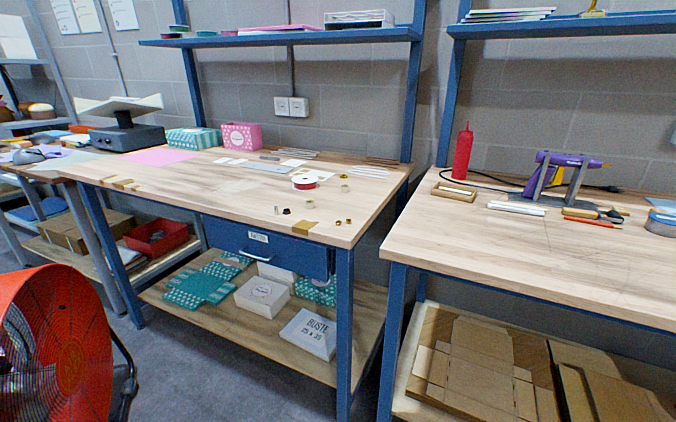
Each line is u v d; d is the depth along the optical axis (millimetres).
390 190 975
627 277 568
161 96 1656
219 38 1150
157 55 1697
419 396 1044
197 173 1124
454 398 1023
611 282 555
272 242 867
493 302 1416
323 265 817
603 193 961
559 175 858
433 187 945
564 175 1095
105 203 2409
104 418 1065
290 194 939
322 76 1336
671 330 482
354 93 1305
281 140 1566
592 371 1083
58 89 2242
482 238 698
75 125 2124
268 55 1407
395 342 809
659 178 986
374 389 1278
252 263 1806
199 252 2229
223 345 1478
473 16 827
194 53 1583
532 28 755
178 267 2059
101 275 1511
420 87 1183
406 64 1172
